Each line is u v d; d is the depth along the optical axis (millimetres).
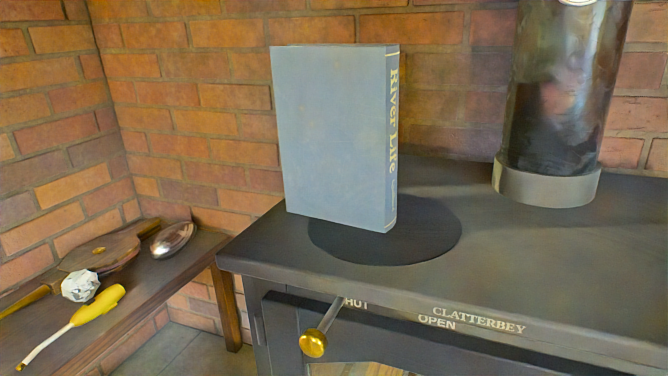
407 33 827
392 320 430
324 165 503
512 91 545
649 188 593
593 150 528
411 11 812
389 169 471
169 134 1184
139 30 1071
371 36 856
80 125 1132
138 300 968
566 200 541
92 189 1196
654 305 365
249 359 1363
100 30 1121
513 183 565
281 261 453
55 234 1112
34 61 1008
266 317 479
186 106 1120
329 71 451
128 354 1383
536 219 520
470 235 489
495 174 602
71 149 1119
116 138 1244
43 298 988
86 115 1145
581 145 517
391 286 405
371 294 410
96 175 1196
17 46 968
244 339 1429
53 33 1039
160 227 1282
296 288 475
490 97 814
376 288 407
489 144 853
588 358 371
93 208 1204
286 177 540
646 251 444
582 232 486
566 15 463
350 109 456
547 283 400
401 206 566
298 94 481
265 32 946
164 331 1501
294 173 531
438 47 819
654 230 484
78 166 1145
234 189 1174
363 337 433
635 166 770
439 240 479
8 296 1001
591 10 453
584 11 455
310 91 472
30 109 1011
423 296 391
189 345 1432
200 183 1215
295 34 917
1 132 964
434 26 803
